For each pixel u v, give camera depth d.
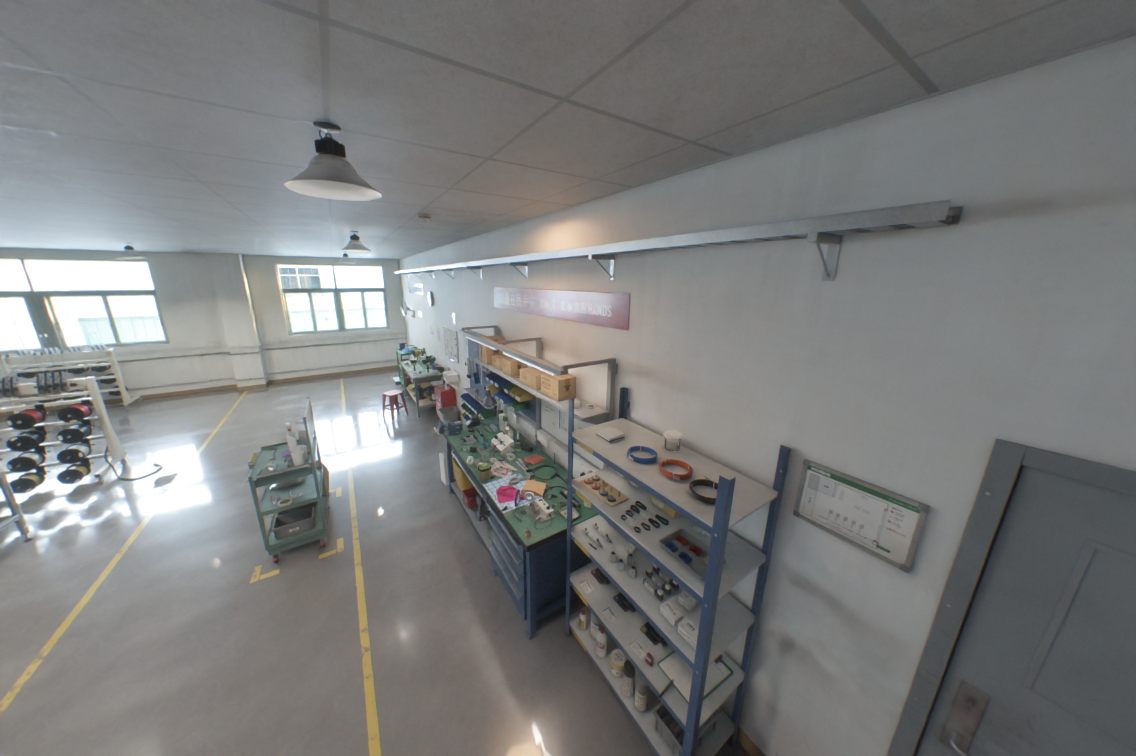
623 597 2.122
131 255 5.109
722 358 1.669
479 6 0.679
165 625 2.486
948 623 1.109
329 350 8.725
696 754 1.728
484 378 4.432
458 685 2.122
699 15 0.701
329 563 3.032
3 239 4.704
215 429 5.733
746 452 1.626
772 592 1.605
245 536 3.349
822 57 0.832
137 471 4.477
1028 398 0.931
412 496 3.972
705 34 0.755
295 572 2.938
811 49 0.804
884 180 1.114
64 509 3.736
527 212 2.751
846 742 1.419
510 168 1.666
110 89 0.979
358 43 0.786
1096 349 0.838
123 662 2.246
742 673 1.752
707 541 1.662
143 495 3.981
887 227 1.031
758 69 0.880
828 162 1.229
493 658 2.274
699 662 1.429
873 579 1.272
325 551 3.166
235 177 1.822
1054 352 0.888
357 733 1.897
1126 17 0.704
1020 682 1.013
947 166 0.999
